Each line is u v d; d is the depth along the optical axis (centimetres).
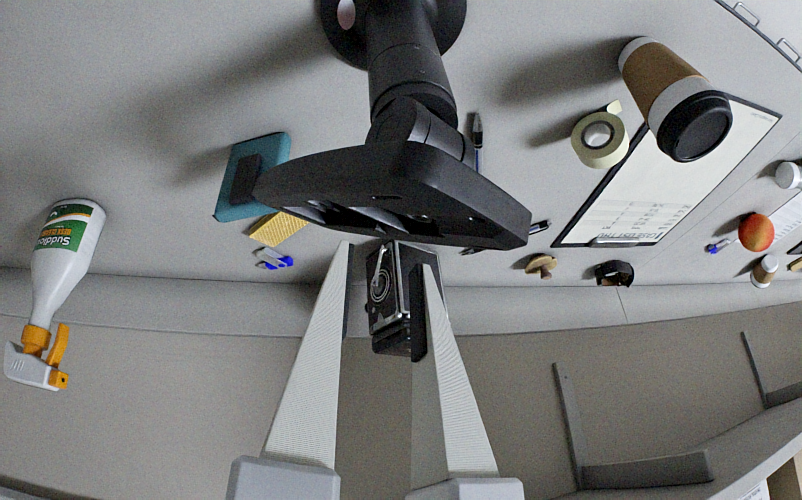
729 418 62.7
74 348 45.6
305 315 56.4
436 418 8.1
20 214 36.3
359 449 48.9
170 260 49.8
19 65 20.5
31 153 28.7
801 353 80.2
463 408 8.3
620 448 55.6
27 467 34.0
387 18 19.0
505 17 24.4
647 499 32.3
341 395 52.6
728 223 54.3
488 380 58.4
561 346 64.6
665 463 36.1
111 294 50.3
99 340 47.5
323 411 7.0
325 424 6.8
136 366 47.2
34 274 30.6
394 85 15.5
